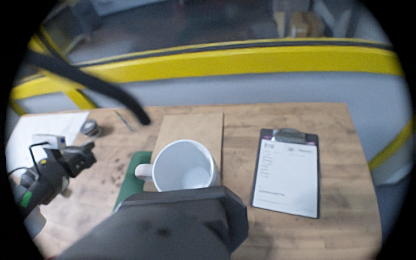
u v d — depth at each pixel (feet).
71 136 2.243
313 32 5.294
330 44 1.634
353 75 1.868
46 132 2.410
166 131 1.977
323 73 1.925
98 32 11.715
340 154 1.506
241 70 1.974
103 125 2.240
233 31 8.094
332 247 1.145
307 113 1.804
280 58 1.782
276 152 1.616
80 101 2.796
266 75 2.073
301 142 1.611
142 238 0.197
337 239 1.165
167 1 12.353
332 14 5.242
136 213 0.260
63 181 1.177
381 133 2.635
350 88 2.028
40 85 2.530
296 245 1.204
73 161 1.272
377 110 2.239
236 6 9.766
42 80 2.438
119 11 13.177
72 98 2.748
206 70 2.032
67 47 9.759
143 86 2.468
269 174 1.518
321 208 1.305
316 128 1.691
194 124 1.964
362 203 1.255
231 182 1.550
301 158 1.543
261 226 1.320
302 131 1.701
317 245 1.174
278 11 7.256
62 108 3.164
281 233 1.268
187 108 2.137
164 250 0.187
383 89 1.929
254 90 2.293
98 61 2.248
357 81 1.924
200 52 1.932
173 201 0.473
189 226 0.258
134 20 11.456
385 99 2.048
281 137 1.663
